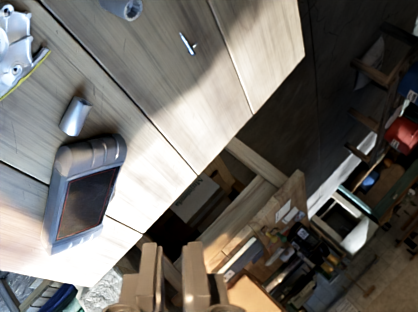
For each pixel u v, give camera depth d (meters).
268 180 1.499
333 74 2.963
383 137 3.745
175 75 0.636
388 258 5.554
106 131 0.638
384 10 2.768
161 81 0.627
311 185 4.729
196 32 0.594
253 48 0.700
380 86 3.583
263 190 1.515
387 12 2.825
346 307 5.767
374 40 3.026
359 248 5.788
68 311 2.133
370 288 5.602
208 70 0.672
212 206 1.840
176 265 1.654
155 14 0.529
